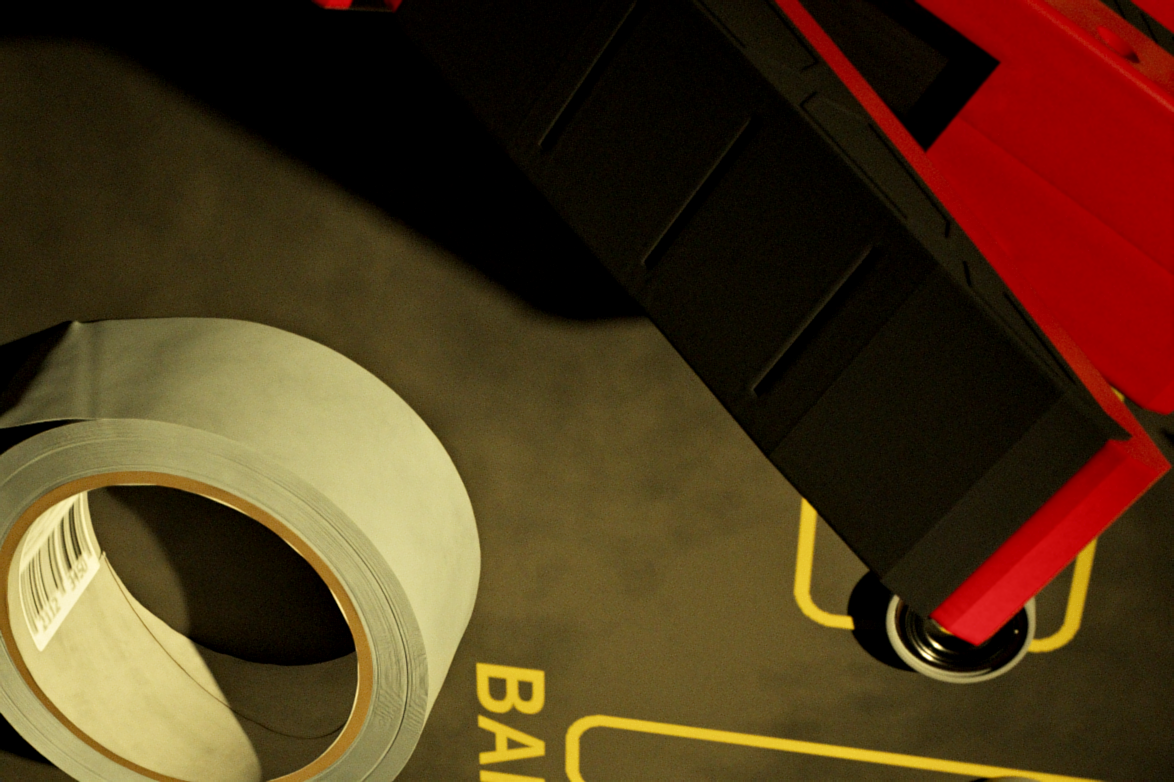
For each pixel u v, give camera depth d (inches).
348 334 15.56
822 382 7.07
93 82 14.72
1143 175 9.22
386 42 13.81
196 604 17.96
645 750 17.48
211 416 14.57
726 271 7.26
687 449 15.31
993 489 6.76
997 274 6.81
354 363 15.65
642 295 7.57
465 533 16.08
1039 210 9.53
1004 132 9.32
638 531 15.96
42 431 14.90
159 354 15.37
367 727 15.88
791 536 15.54
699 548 15.89
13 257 16.03
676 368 14.86
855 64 9.54
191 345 15.41
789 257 7.04
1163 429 13.88
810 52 7.30
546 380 15.29
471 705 17.76
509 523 16.31
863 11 9.35
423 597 15.12
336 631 17.66
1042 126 9.23
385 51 13.85
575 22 7.46
